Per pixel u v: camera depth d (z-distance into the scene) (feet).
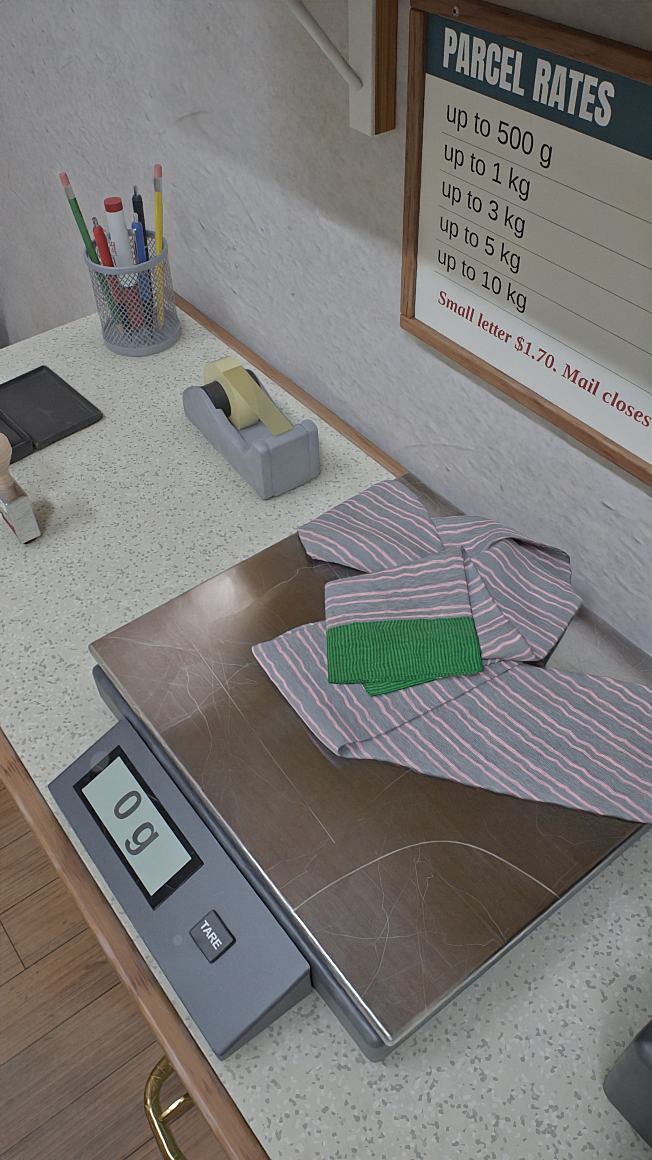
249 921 1.594
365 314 2.489
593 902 1.727
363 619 1.936
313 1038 1.574
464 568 1.964
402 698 1.823
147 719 1.822
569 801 1.664
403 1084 1.520
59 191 3.917
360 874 1.587
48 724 2.040
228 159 2.685
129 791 1.789
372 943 1.503
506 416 2.208
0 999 4.534
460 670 1.833
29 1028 4.435
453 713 1.797
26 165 4.100
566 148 1.672
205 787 1.713
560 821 1.645
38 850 5.089
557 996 1.611
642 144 1.542
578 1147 1.447
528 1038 1.564
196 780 1.723
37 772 1.956
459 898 1.552
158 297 2.938
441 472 2.548
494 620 1.910
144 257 2.833
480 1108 1.491
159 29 2.655
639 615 2.151
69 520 2.501
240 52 2.387
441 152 1.936
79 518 2.505
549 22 1.580
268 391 2.889
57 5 3.113
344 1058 1.550
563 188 1.721
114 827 1.760
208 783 1.718
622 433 1.894
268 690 1.863
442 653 1.851
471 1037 1.568
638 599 2.128
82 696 2.091
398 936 1.510
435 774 1.712
